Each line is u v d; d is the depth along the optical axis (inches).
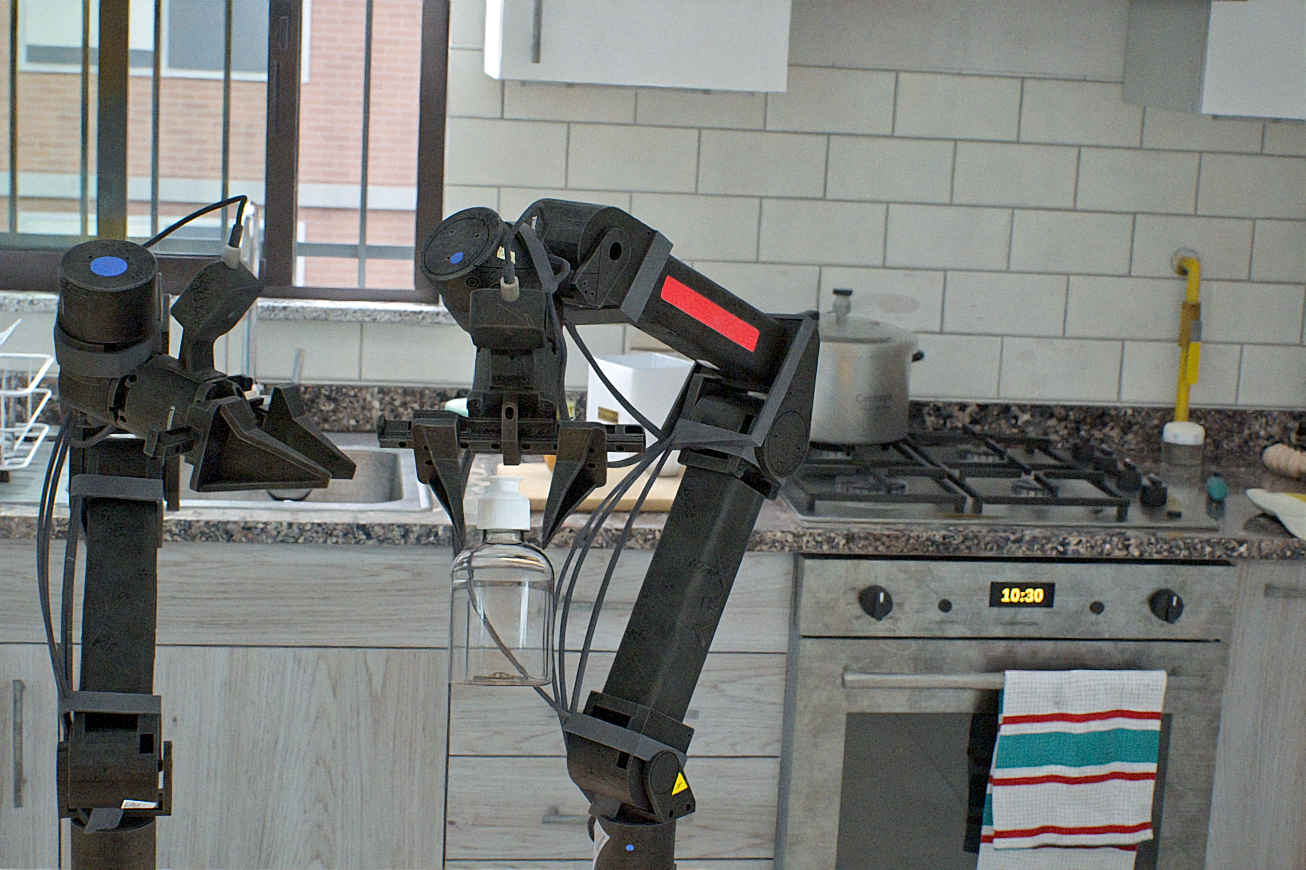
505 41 118.73
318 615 113.26
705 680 116.82
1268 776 122.49
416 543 111.64
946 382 139.78
